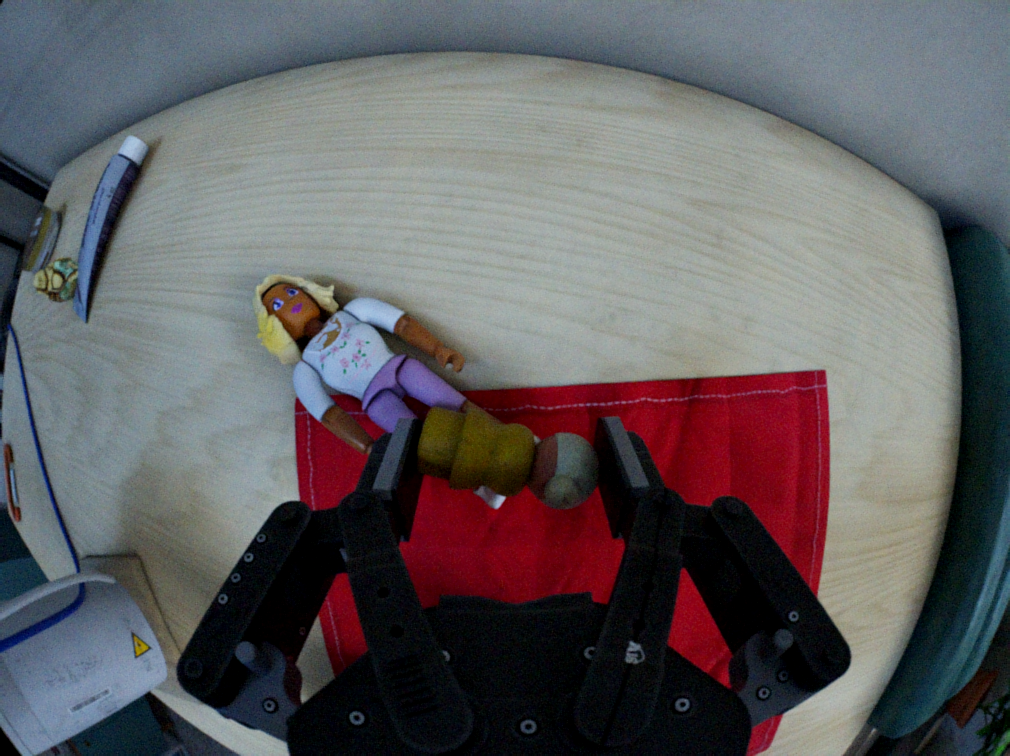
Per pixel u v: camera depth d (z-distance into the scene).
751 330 0.160
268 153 0.177
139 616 0.129
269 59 0.176
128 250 0.174
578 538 0.149
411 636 0.054
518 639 0.060
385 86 0.181
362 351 0.139
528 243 0.166
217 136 0.182
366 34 0.169
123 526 0.150
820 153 0.174
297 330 0.141
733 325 0.160
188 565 0.148
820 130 0.174
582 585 0.147
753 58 0.144
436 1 0.146
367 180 0.172
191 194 0.177
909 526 0.143
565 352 0.160
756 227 0.166
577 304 0.162
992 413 0.121
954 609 0.102
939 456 0.148
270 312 0.138
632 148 0.172
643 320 0.161
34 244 0.151
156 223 0.175
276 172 0.175
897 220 0.168
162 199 0.178
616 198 0.168
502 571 0.148
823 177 0.171
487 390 0.158
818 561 0.144
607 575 0.147
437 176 0.171
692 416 0.155
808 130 0.179
